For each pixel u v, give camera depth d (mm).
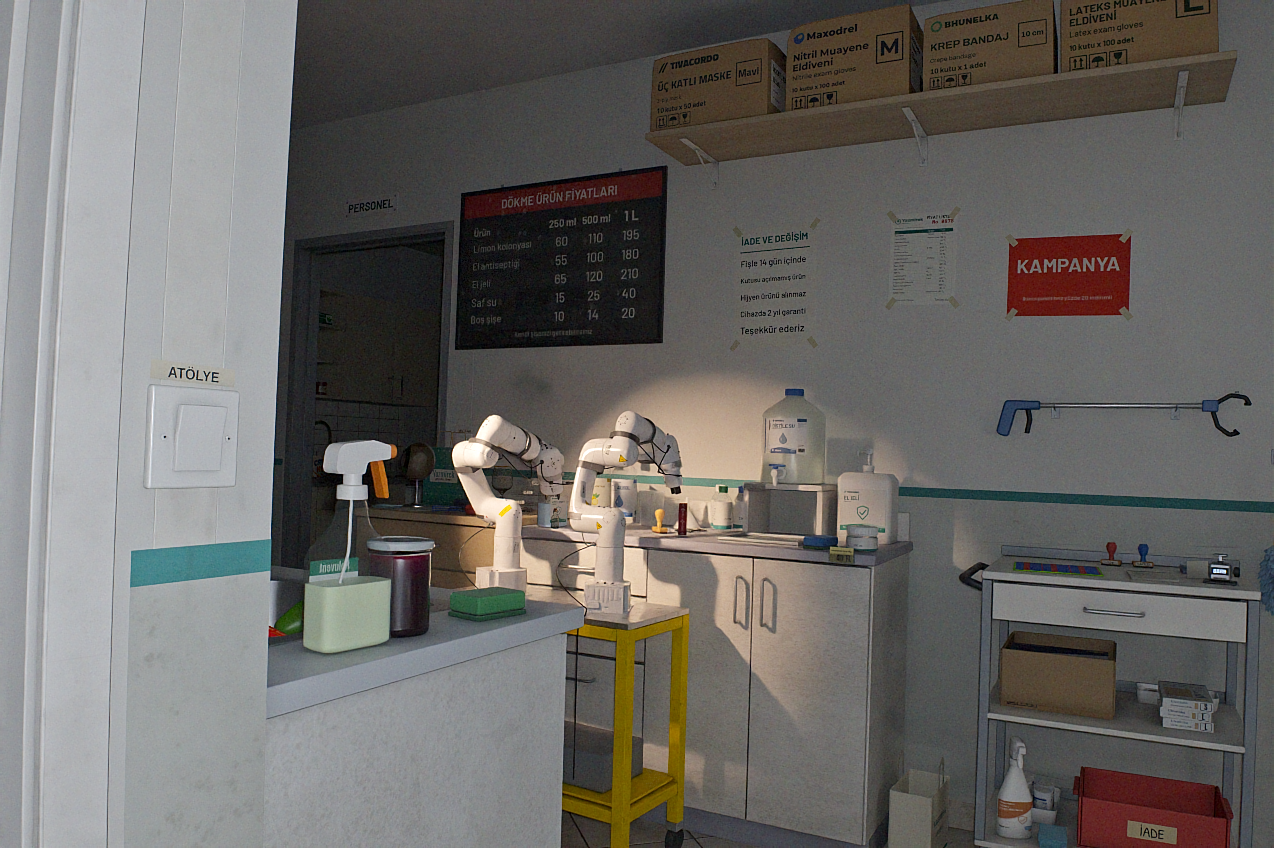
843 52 2765
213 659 793
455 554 3112
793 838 2561
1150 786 2393
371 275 6550
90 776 681
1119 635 2585
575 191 3516
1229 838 2095
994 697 2436
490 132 3735
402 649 1069
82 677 676
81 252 673
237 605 815
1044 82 2446
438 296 7196
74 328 670
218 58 789
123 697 719
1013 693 2341
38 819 648
